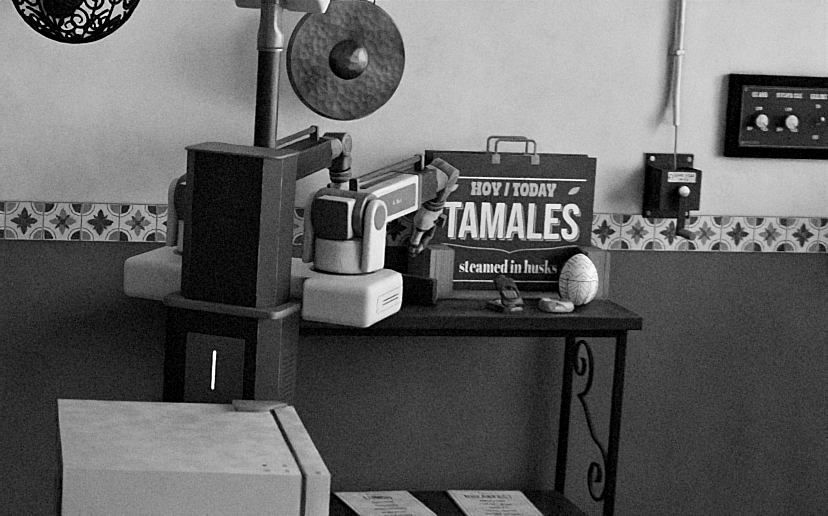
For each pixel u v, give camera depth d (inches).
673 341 230.68
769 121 228.88
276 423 155.23
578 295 214.01
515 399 228.11
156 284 188.96
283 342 180.55
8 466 219.01
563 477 227.93
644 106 227.21
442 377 226.36
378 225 186.51
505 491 225.90
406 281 213.95
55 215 216.96
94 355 219.37
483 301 216.13
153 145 218.16
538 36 224.25
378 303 182.70
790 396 233.92
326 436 224.76
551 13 224.24
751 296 231.78
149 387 220.77
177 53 217.59
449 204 219.12
